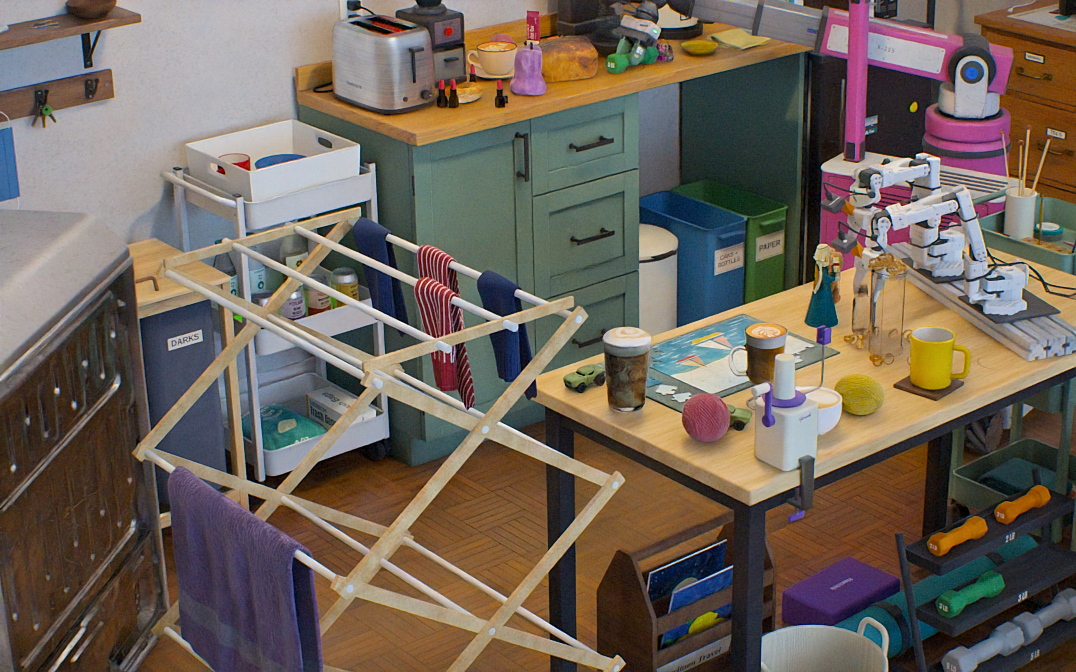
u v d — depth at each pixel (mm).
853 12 4997
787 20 5174
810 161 5729
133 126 4900
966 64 5080
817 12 5195
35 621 3757
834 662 4053
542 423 5408
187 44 4929
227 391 4793
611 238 5311
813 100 5656
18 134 4712
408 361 5062
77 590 3932
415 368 5045
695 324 4060
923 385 3715
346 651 4357
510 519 4906
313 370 5441
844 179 5093
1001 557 4431
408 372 5076
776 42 5483
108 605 4104
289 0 5076
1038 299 4016
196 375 4733
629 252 5356
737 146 5874
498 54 5155
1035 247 4379
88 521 3979
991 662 4163
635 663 4013
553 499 3893
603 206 5260
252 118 5109
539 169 5074
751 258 5735
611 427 3638
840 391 3626
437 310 3324
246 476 5153
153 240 4917
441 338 3131
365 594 3167
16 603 3661
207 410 4779
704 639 4045
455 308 3318
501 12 5513
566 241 5213
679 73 5246
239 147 5015
